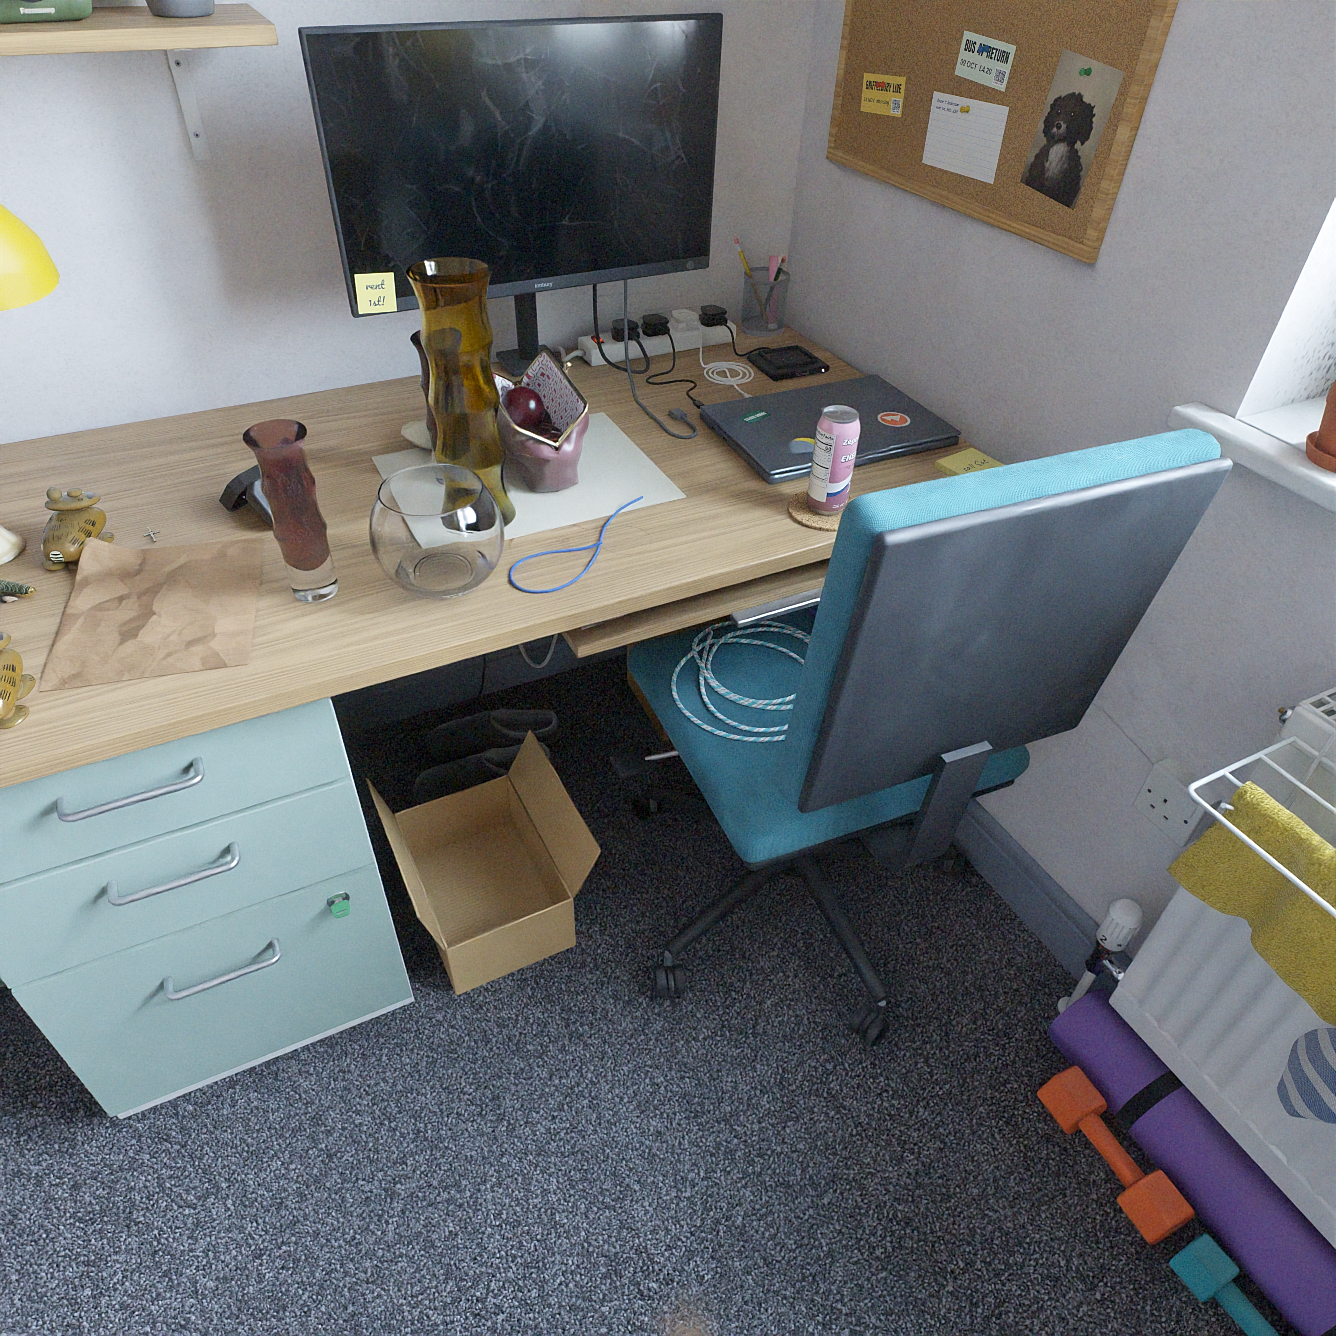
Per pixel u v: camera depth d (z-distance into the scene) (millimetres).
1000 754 1303
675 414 1433
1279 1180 1185
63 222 1237
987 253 1325
